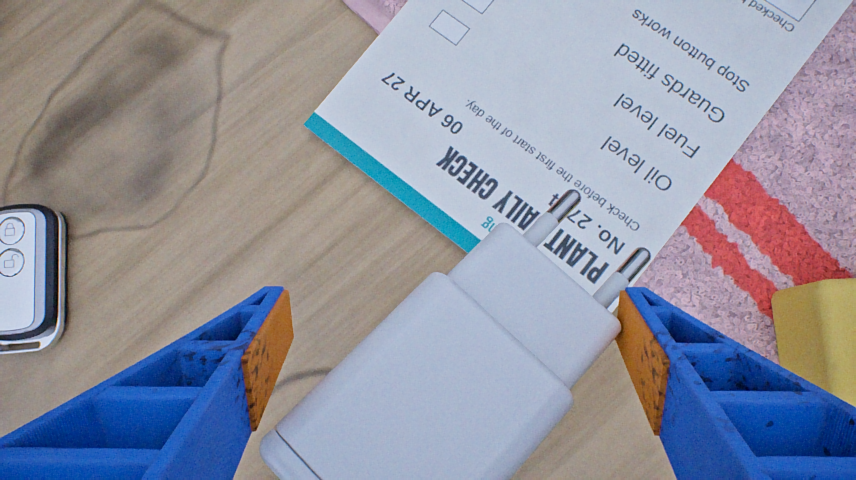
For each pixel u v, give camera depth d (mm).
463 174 270
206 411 91
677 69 271
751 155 264
